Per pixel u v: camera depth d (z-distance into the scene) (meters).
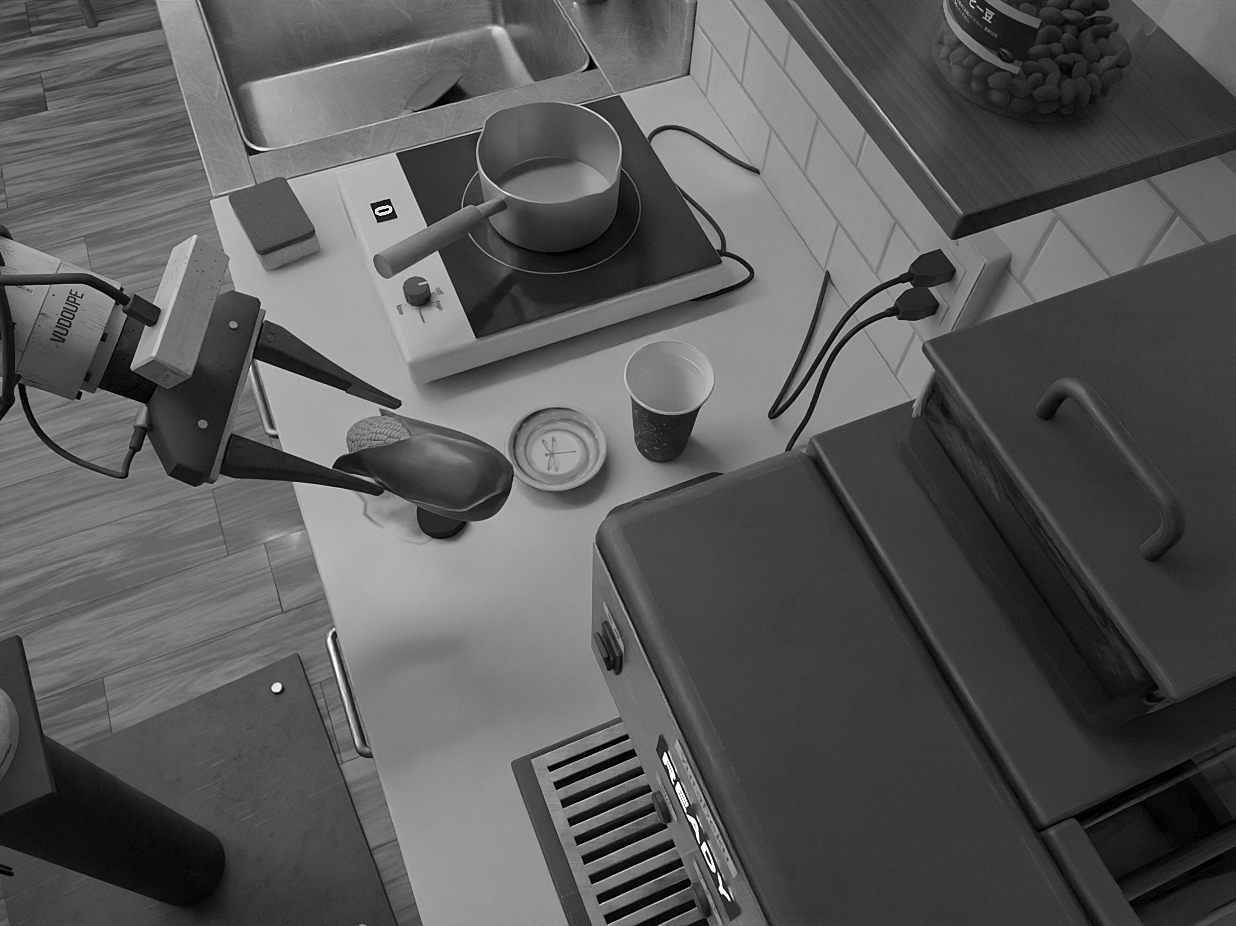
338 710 1.729
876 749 0.424
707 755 0.423
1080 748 0.426
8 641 1.030
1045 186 0.522
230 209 1.108
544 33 1.401
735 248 1.101
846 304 1.063
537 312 0.978
